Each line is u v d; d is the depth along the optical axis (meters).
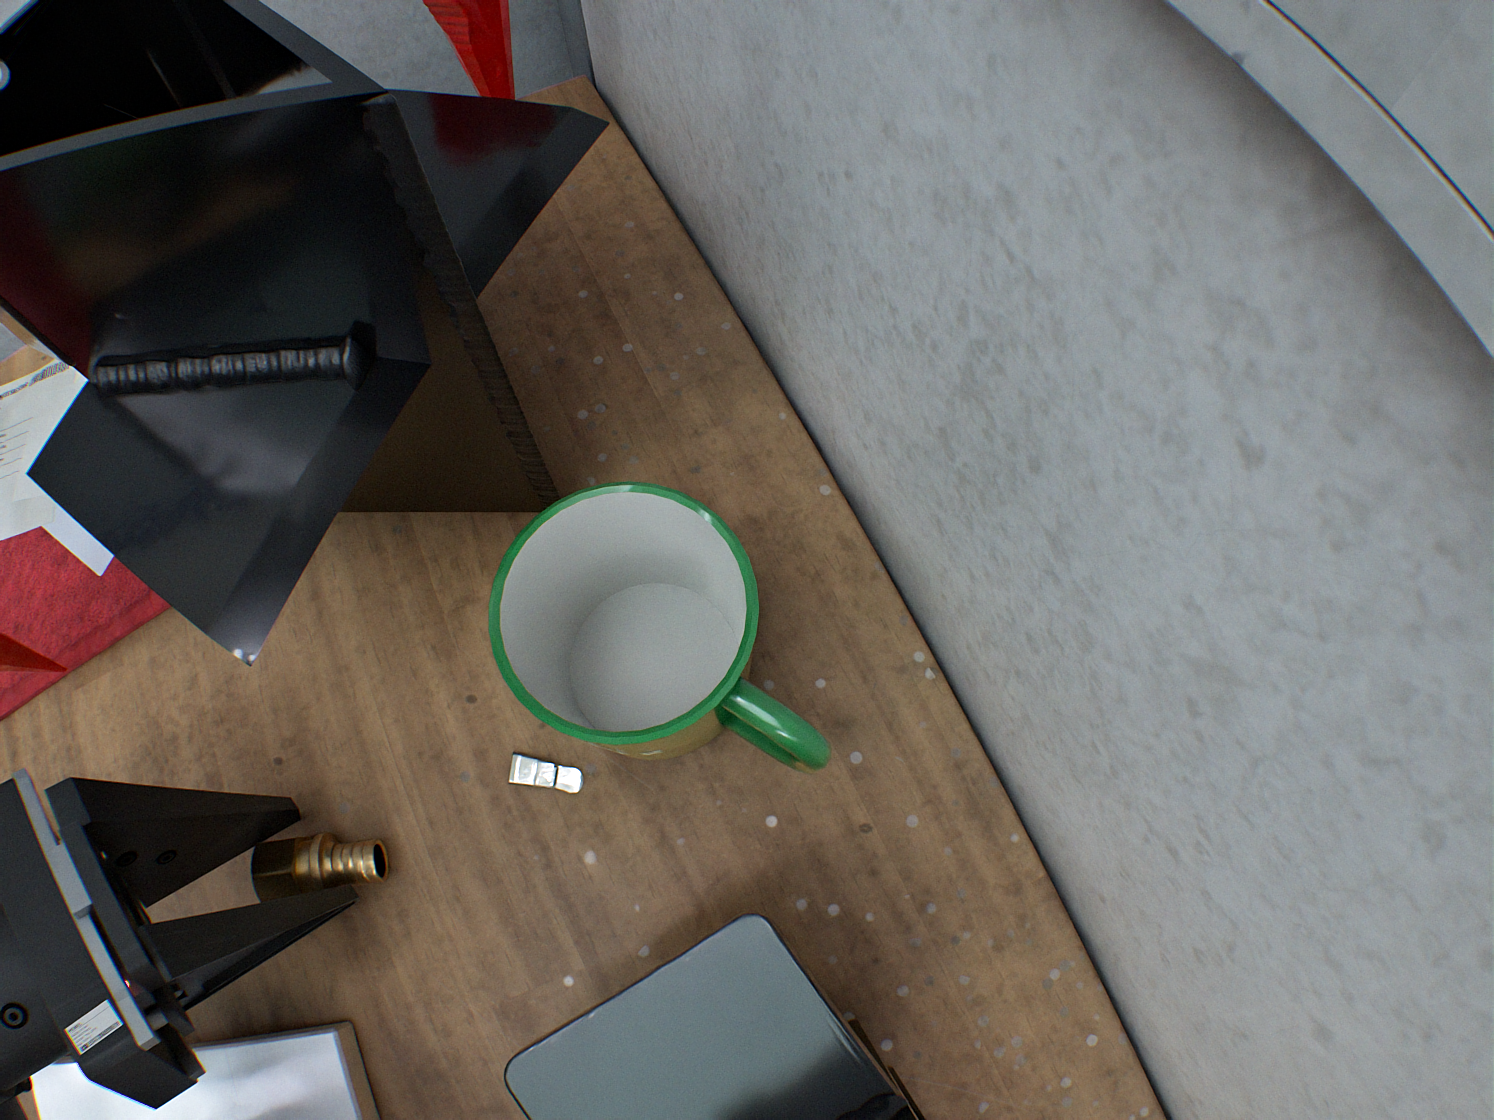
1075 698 0.217
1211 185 0.099
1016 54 0.123
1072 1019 0.263
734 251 0.341
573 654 0.309
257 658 0.316
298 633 0.319
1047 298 0.153
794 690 0.309
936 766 0.298
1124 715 0.193
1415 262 0.073
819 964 0.274
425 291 0.194
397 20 0.392
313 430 0.213
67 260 0.166
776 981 0.188
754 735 0.275
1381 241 0.077
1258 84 0.069
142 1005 0.176
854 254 0.230
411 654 0.316
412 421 0.259
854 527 0.331
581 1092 0.182
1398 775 0.105
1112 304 0.134
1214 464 0.126
